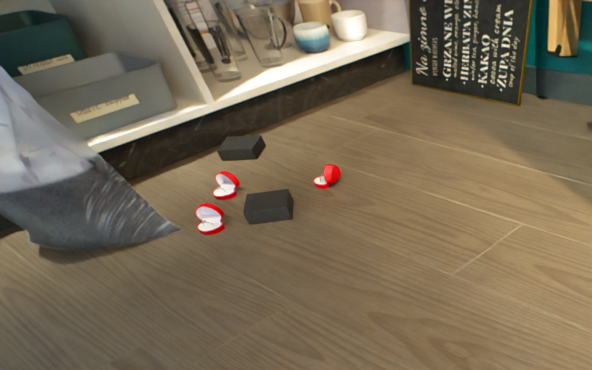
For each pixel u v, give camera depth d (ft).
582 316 2.303
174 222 3.111
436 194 3.166
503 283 2.505
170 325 2.427
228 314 2.460
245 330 2.370
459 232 2.849
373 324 2.348
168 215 3.177
